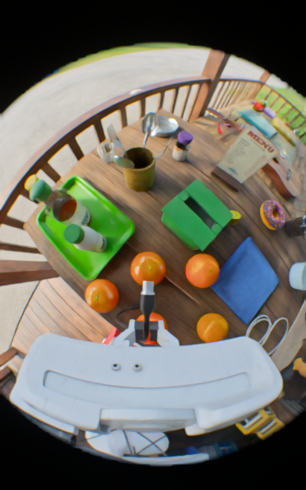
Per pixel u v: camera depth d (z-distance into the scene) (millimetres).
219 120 814
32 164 288
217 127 801
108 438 151
